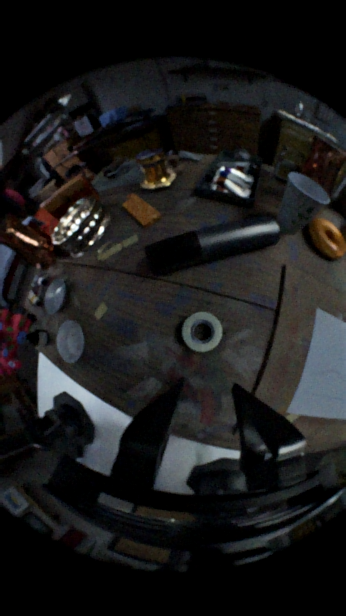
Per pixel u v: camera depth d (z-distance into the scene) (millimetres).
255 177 250
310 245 202
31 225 1413
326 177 100
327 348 162
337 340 158
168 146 1289
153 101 498
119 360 234
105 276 268
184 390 207
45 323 288
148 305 240
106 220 296
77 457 305
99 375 237
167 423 64
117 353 237
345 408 124
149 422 62
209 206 255
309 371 164
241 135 640
